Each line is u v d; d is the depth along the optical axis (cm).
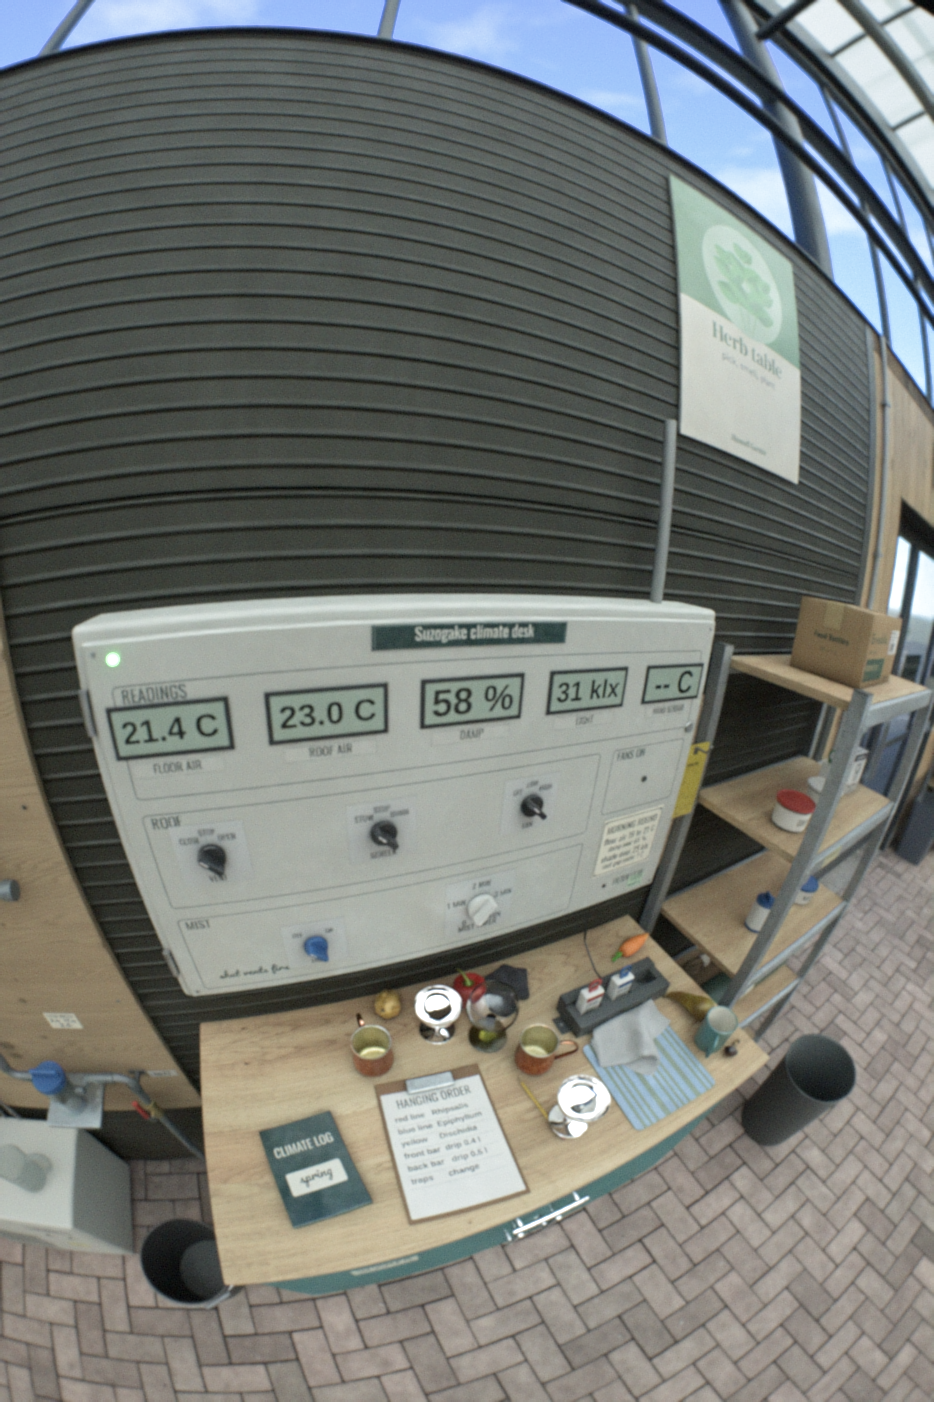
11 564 47.1
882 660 85.2
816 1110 94.2
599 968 109.6
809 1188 85.8
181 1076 88.0
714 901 127.5
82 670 47.6
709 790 114.7
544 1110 72.9
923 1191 59.7
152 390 47.1
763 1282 57.7
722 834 135.9
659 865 122.8
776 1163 101.0
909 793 264.6
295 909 69.5
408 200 46.5
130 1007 75.9
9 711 51.6
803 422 91.3
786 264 70.6
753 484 91.1
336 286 50.1
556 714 74.7
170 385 47.9
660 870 123.0
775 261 69.3
